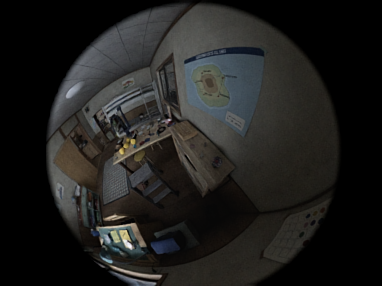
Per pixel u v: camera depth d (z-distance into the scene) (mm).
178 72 663
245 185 583
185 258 277
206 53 273
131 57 544
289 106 125
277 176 280
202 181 848
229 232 502
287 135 184
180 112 1207
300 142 124
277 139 242
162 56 692
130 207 1125
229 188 864
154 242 348
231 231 499
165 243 355
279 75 86
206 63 340
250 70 183
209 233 737
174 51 445
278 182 275
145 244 332
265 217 326
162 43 427
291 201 161
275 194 297
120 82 1514
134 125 2480
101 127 1890
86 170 972
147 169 937
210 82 434
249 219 491
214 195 1352
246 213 658
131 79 1738
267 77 141
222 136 630
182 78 676
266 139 303
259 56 91
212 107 565
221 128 597
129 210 1074
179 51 404
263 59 89
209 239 559
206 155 716
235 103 377
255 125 334
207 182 562
